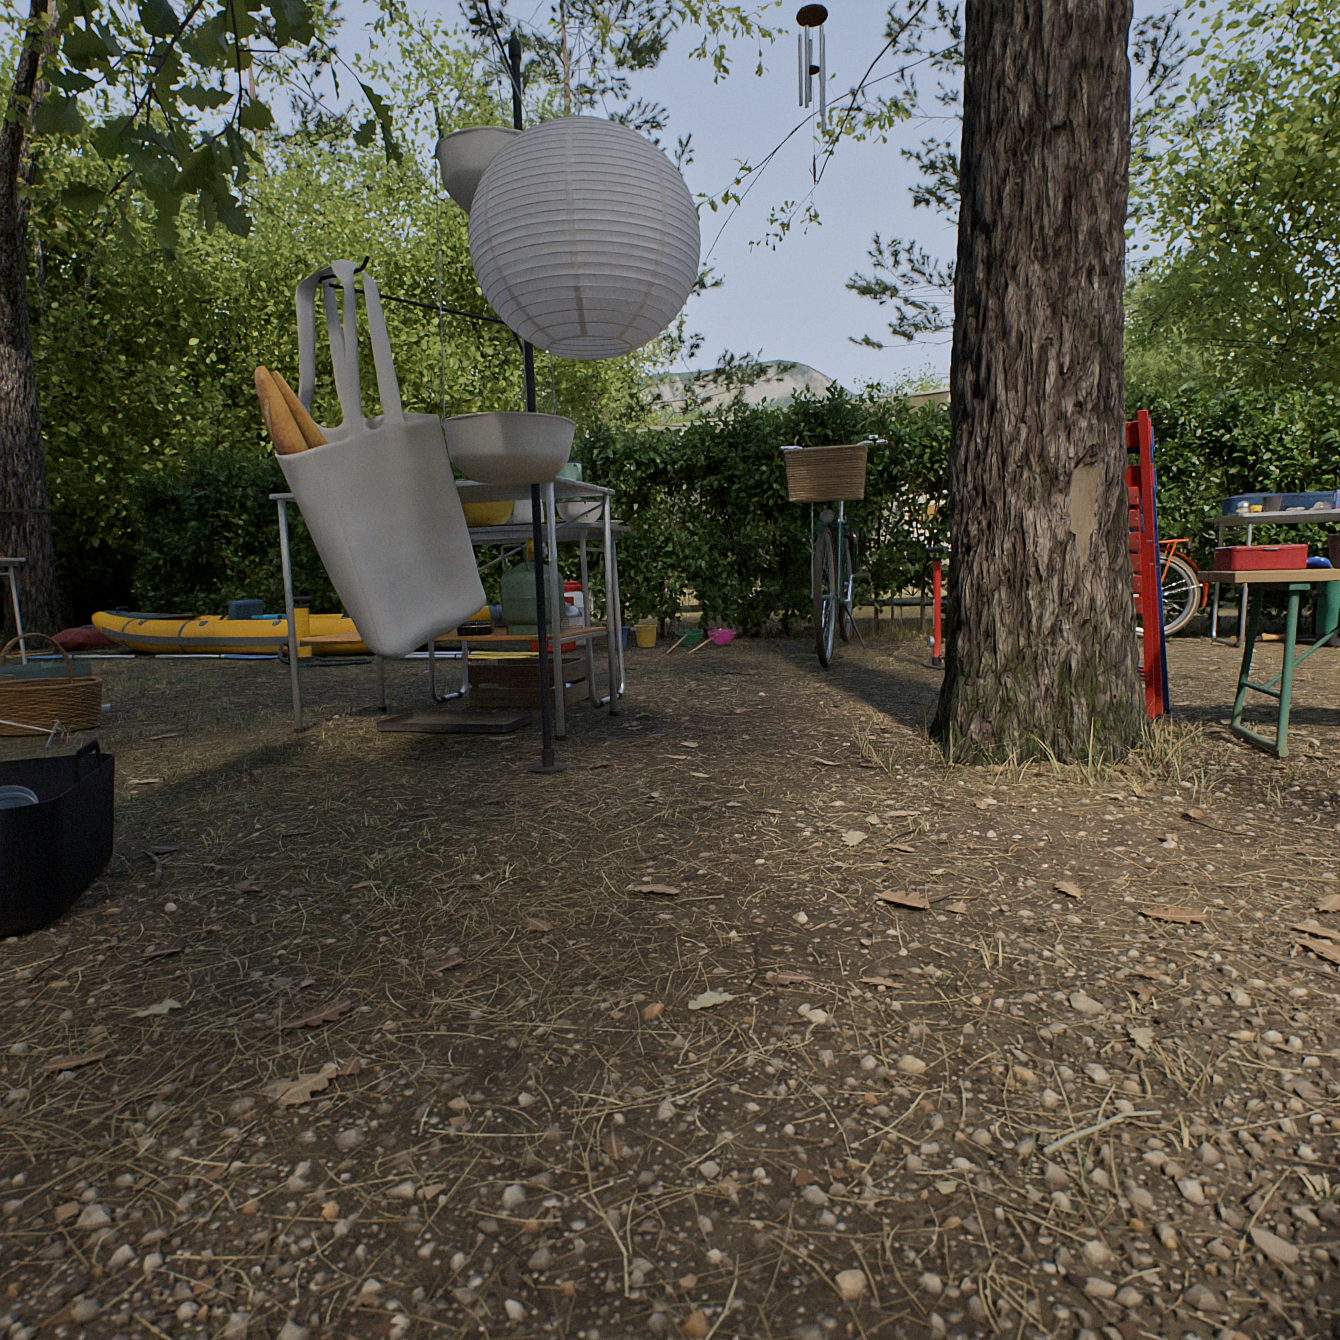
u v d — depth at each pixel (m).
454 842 1.562
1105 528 2.034
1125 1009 0.922
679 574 6.246
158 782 2.130
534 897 1.275
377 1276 0.598
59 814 1.217
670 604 6.227
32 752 2.591
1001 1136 0.725
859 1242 0.614
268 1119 0.773
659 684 3.761
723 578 6.201
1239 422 5.135
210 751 2.524
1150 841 1.462
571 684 3.364
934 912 1.190
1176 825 1.538
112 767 1.486
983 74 2.042
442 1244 0.625
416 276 9.799
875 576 5.951
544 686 2.114
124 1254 0.617
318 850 1.536
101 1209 0.654
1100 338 1.972
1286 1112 0.745
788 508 6.011
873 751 2.098
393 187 9.618
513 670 3.193
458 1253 0.607
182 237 8.074
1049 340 1.973
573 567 6.498
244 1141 0.732
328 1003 0.984
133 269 8.692
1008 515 2.040
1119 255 2.003
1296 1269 0.581
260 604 6.409
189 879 1.419
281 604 7.385
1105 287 1.949
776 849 1.482
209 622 5.907
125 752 2.547
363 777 2.121
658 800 1.825
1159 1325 0.542
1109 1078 0.802
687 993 0.982
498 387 9.855
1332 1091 0.771
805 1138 0.721
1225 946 1.051
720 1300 0.568
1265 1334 0.534
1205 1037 0.864
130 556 10.768
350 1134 0.743
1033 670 2.054
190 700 3.692
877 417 6.065
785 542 6.383
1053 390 1.980
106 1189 0.692
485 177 1.342
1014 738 2.049
